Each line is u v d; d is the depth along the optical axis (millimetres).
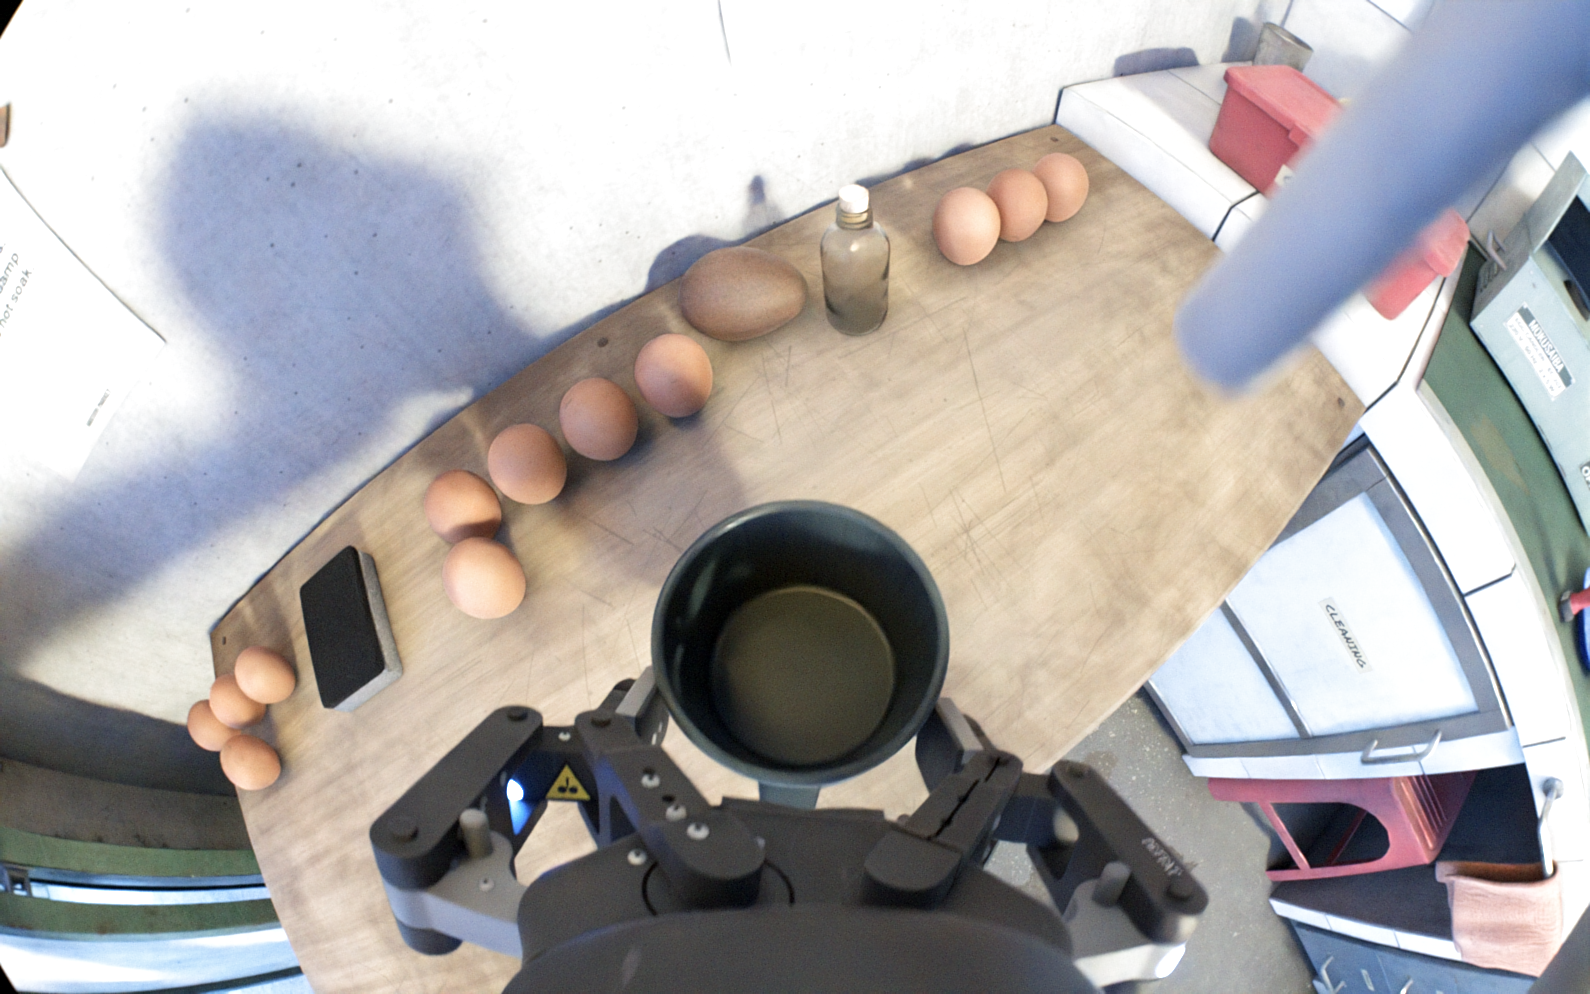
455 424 359
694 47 257
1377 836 599
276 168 162
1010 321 353
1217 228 374
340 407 299
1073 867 94
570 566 311
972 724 151
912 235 389
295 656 299
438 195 243
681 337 298
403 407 338
